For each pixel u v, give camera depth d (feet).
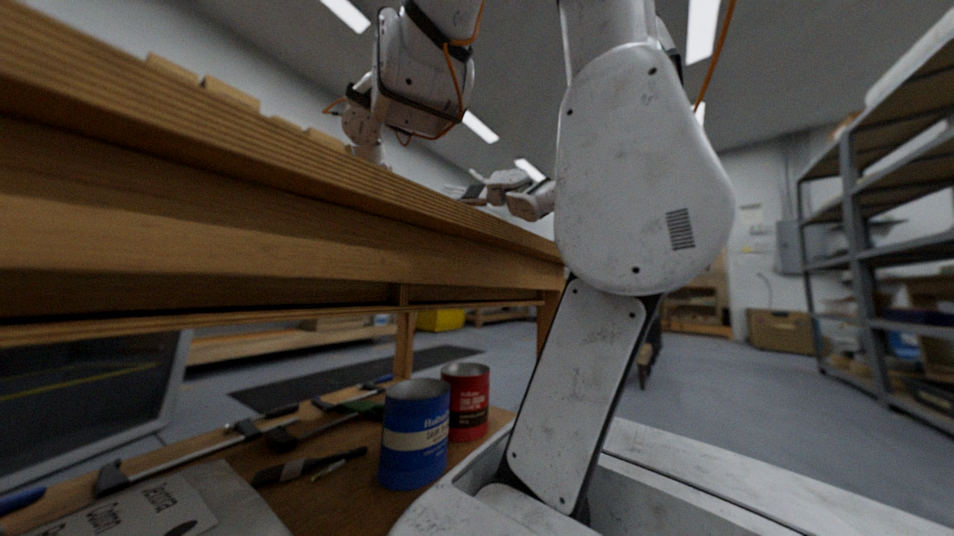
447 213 1.313
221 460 1.638
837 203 7.811
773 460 3.992
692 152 0.834
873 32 9.400
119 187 0.727
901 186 6.709
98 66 0.601
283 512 1.852
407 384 2.463
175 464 2.377
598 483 1.373
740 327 14.100
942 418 5.428
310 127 9.869
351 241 1.131
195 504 1.288
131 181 0.738
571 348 1.129
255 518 1.245
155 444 4.179
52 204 0.673
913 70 5.495
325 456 2.290
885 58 10.352
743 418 5.188
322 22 8.687
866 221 9.058
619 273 0.900
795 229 13.289
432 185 15.514
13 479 3.586
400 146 13.882
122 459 3.923
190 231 0.797
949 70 5.621
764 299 13.796
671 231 0.838
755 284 14.000
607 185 0.950
